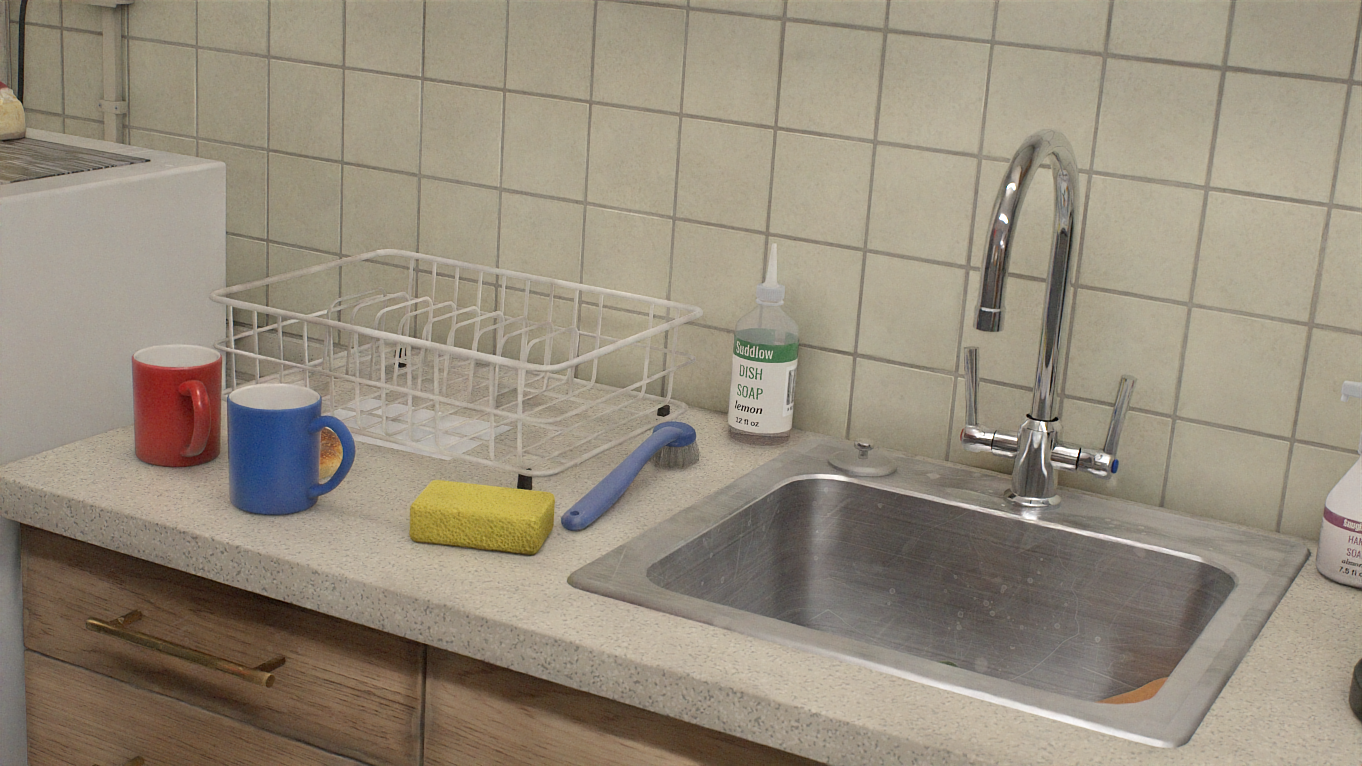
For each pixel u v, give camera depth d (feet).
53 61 7.689
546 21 6.555
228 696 5.376
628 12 6.396
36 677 5.746
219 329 6.654
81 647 5.623
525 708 4.876
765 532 5.771
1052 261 5.598
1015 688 4.489
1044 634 5.695
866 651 4.640
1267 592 5.192
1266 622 5.015
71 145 6.631
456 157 6.853
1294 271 5.538
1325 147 5.424
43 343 5.932
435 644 4.811
